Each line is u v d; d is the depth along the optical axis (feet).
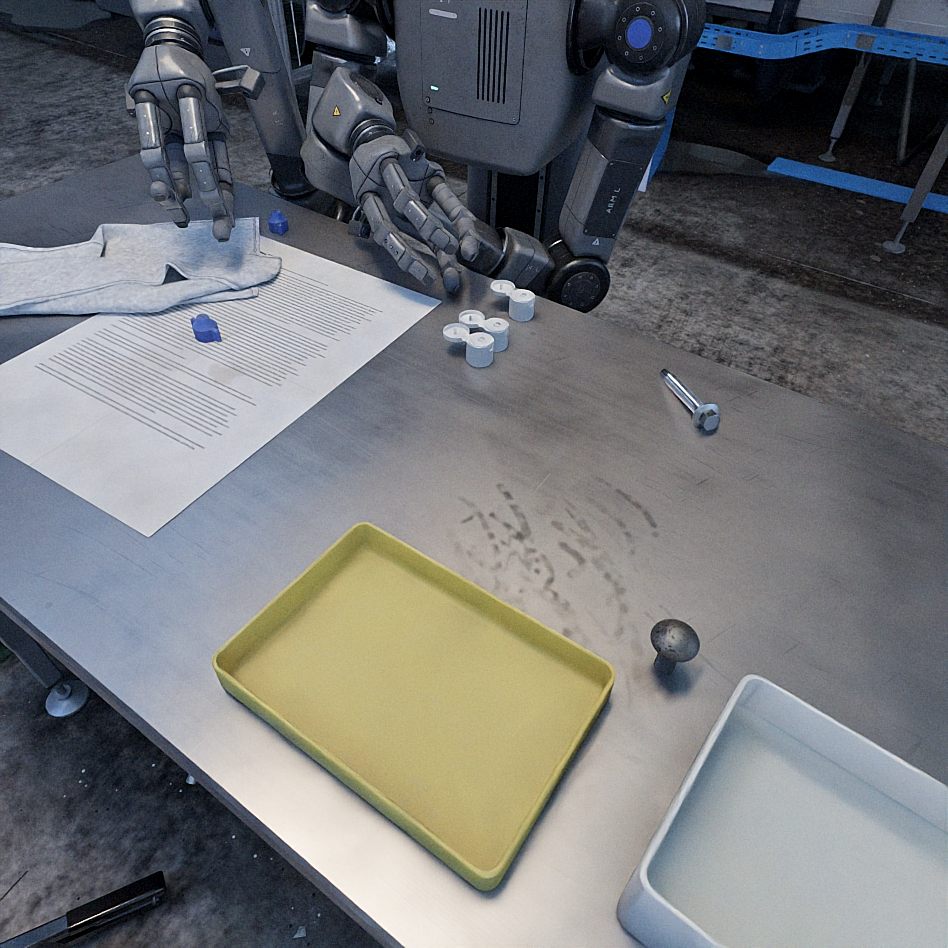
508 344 2.450
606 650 1.601
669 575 1.757
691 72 14.434
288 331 2.463
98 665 1.541
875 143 11.852
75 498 1.885
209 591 1.685
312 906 3.737
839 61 13.351
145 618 1.628
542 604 1.685
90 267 2.589
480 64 3.160
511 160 3.395
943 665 1.601
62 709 4.415
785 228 9.549
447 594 1.680
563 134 3.328
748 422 2.186
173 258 2.787
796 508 1.932
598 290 3.643
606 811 1.354
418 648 1.580
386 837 1.310
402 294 2.658
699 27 2.898
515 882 1.263
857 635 1.650
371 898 1.240
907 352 7.537
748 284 8.469
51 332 2.420
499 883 1.262
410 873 1.269
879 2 9.988
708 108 12.910
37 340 2.384
